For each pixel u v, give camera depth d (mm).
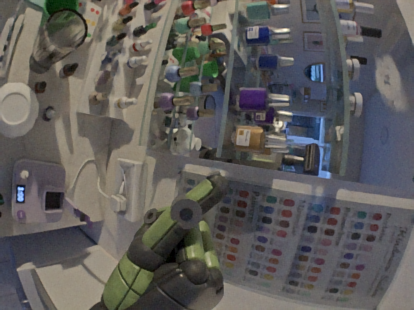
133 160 444
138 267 81
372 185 214
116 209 388
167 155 407
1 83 216
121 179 421
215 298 93
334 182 248
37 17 236
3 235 237
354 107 201
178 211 91
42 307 297
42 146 338
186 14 349
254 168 314
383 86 199
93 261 452
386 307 156
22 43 231
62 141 386
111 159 514
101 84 408
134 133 466
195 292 78
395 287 158
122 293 74
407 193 178
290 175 284
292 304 255
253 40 261
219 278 96
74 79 383
